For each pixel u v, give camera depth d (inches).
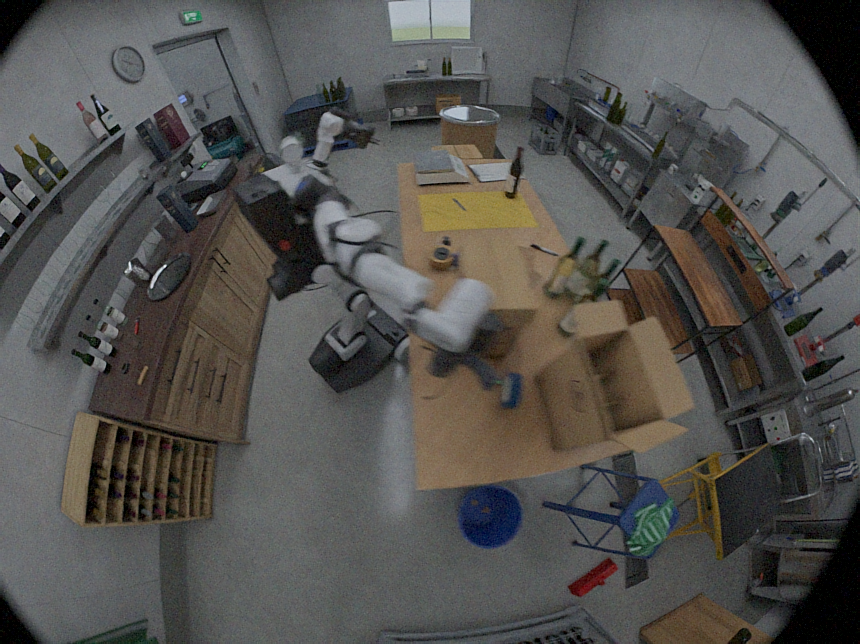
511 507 45.58
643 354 20.64
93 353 37.25
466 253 28.53
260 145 125.80
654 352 19.98
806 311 28.12
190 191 61.52
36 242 22.40
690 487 43.97
